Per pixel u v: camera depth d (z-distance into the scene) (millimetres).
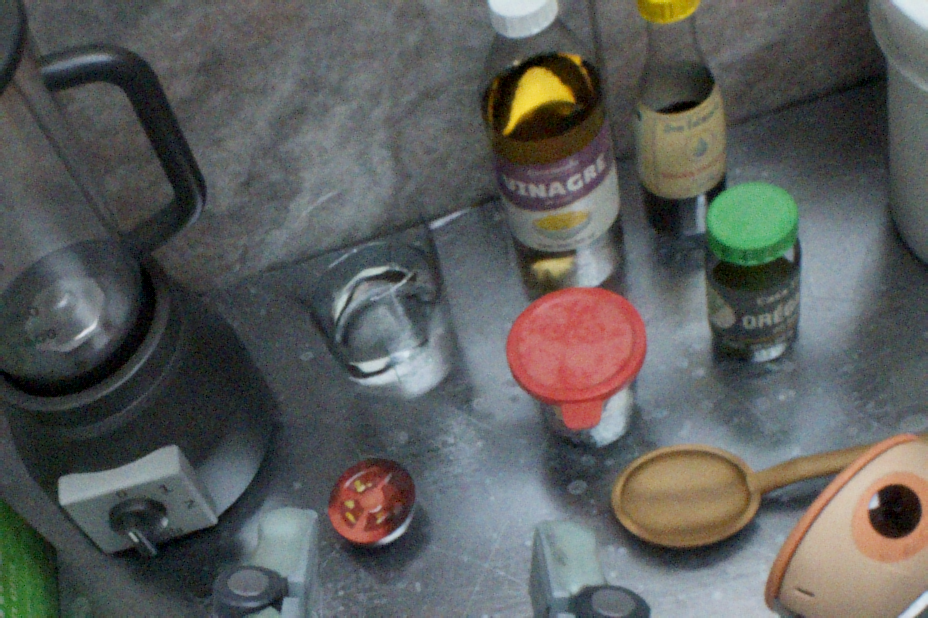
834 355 805
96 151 895
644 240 896
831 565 640
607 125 793
